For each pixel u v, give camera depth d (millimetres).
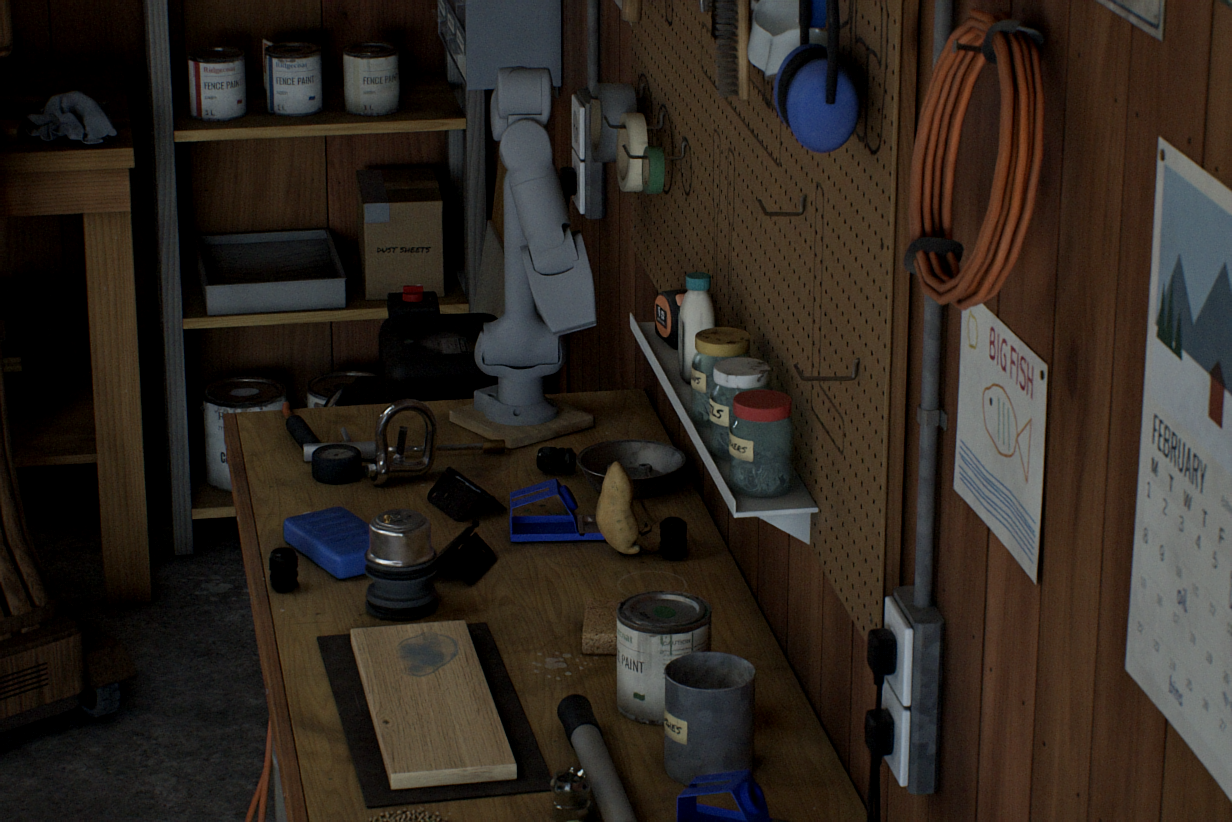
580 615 4040
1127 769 2640
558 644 3958
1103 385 2645
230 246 6682
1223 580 2383
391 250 6452
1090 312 2668
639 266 4810
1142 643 2572
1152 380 2516
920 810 3327
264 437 4625
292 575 4099
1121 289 2584
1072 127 2687
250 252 6661
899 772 3239
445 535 4284
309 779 3617
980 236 2697
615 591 4111
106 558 6272
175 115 6346
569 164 5435
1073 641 2768
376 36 6618
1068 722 2796
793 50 3269
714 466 3673
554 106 5567
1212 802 2440
